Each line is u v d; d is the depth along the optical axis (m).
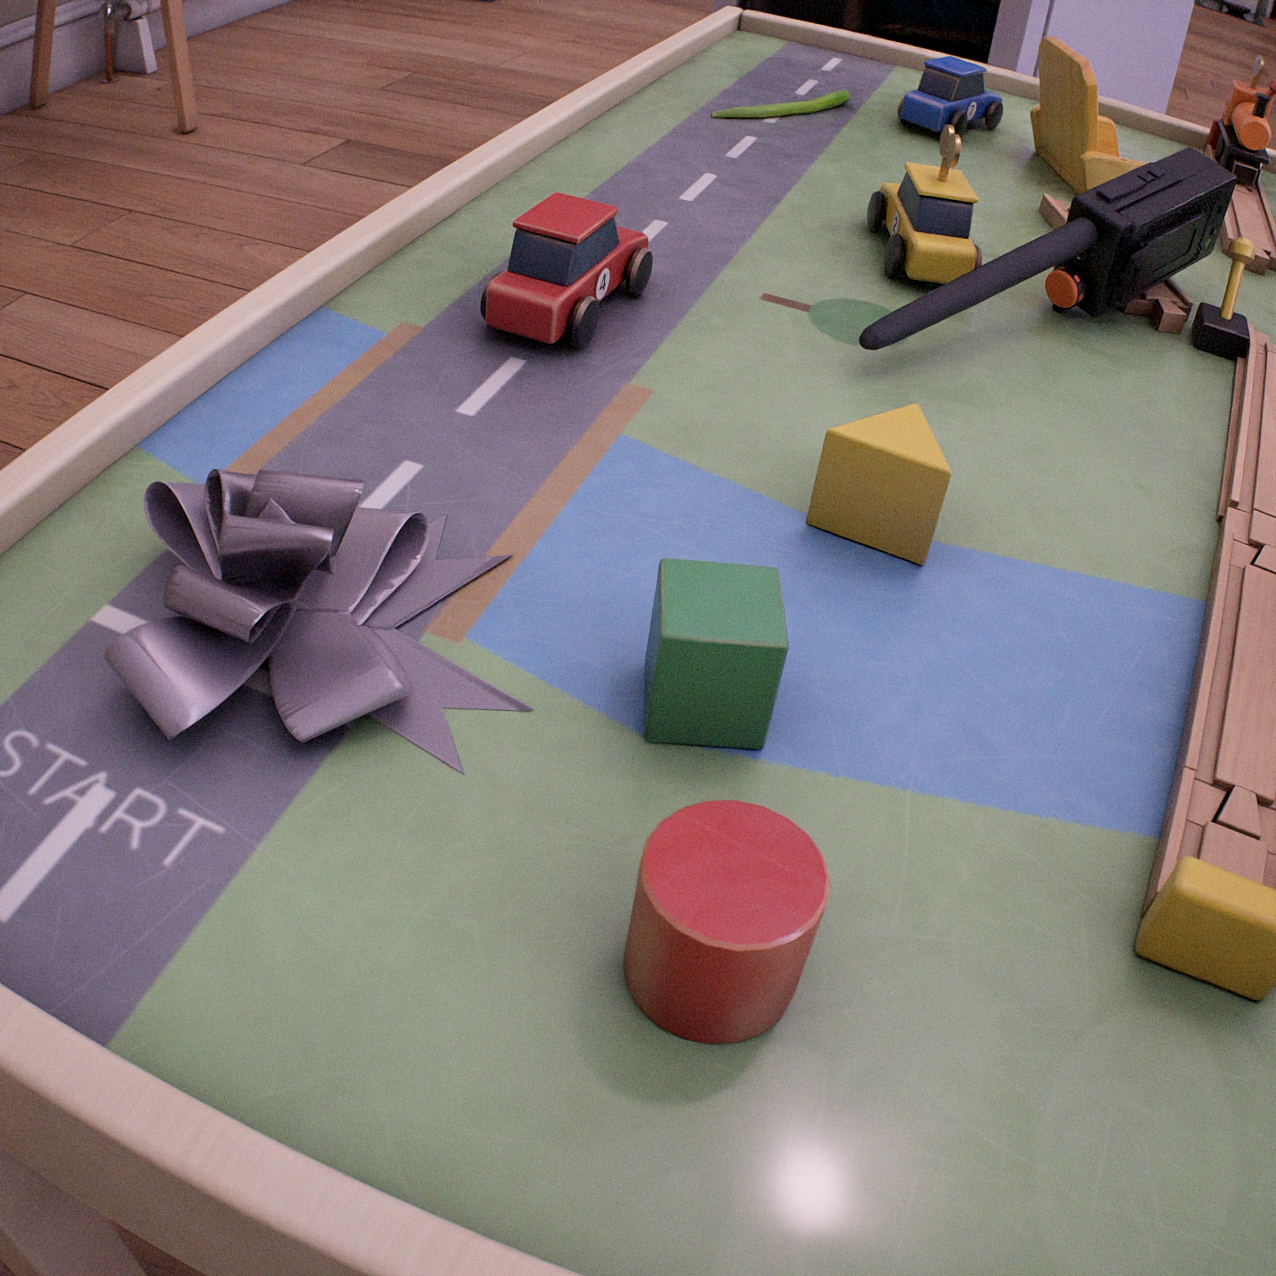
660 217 0.642
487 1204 0.227
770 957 0.246
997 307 0.604
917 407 0.427
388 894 0.288
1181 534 0.457
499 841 0.306
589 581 0.393
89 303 1.423
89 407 0.411
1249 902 0.274
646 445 0.461
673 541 0.415
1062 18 1.306
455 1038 0.259
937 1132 0.251
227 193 1.731
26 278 1.464
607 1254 0.222
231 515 0.355
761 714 0.333
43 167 1.777
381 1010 0.262
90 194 1.697
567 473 0.440
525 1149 0.239
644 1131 0.246
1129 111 0.941
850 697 0.364
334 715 0.319
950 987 0.284
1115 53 1.431
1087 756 0.354
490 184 0.651
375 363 0.487
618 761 0.333
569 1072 0.256
